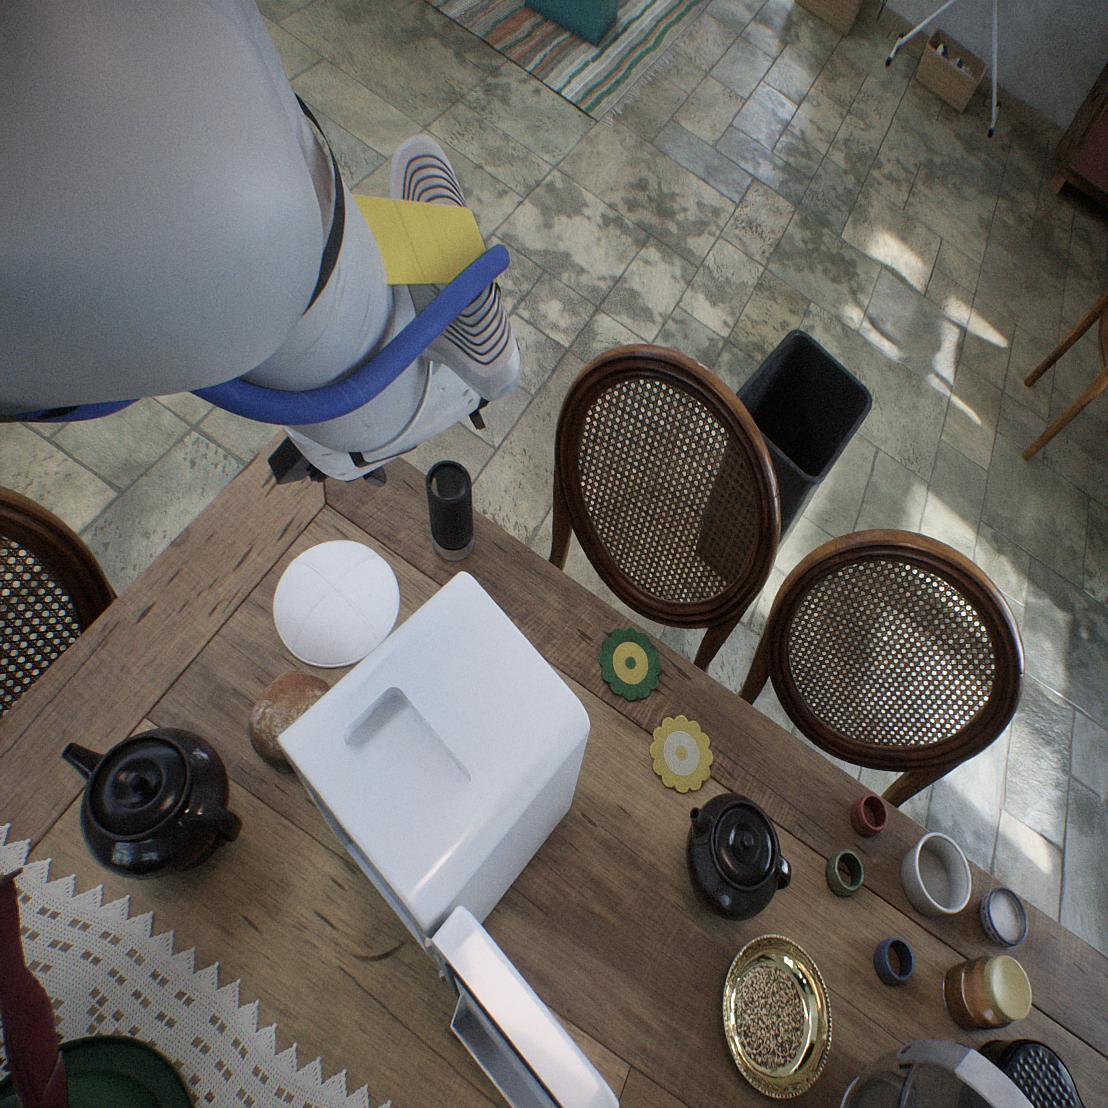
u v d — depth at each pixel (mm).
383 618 874
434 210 266
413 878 534
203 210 116
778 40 3597
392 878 530
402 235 250
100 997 655
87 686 760
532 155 2633
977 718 1114
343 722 566
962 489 2544
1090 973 967
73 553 823
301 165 135
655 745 918
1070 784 2120
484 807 570
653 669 963
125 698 766
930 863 960
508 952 771
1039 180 3792
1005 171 3723
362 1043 699
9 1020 494
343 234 196
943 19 3926
